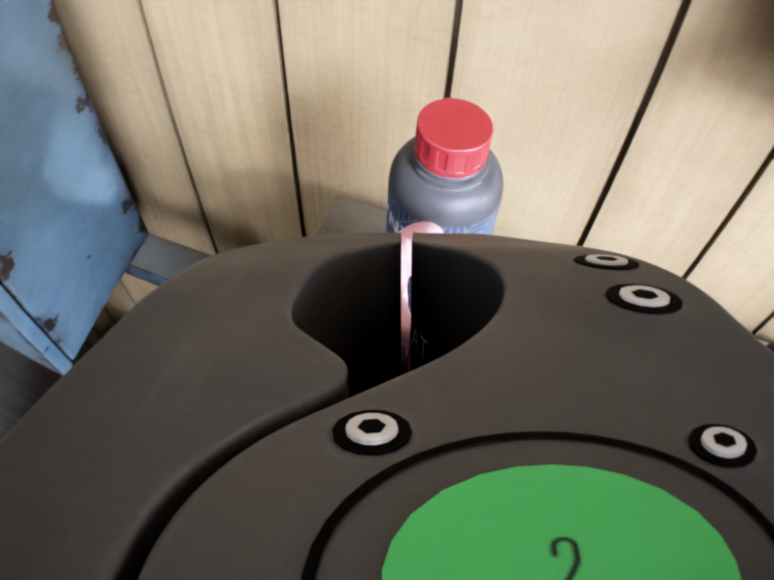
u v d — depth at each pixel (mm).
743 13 245
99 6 395
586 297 61
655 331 53
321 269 74
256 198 550
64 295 480
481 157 266
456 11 324
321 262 74
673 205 376
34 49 346
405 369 120
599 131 352
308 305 69
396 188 286
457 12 324
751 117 294
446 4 315
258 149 487
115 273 551
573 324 54
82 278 499
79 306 507
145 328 54
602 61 309
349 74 386
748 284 405
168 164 552
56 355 490
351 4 336
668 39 285
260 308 58
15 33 322
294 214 551
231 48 398
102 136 462
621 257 75
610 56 304
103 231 510
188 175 556
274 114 444
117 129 530
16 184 380
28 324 440
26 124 368
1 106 337
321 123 436
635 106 325
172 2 374
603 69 313
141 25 402
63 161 424
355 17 344
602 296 61
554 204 421
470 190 277
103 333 1159
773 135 296
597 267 71
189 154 526
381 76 379
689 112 312
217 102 453
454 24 332
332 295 79
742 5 242
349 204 464
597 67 314
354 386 90
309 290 69
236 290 63
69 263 474
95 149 459
